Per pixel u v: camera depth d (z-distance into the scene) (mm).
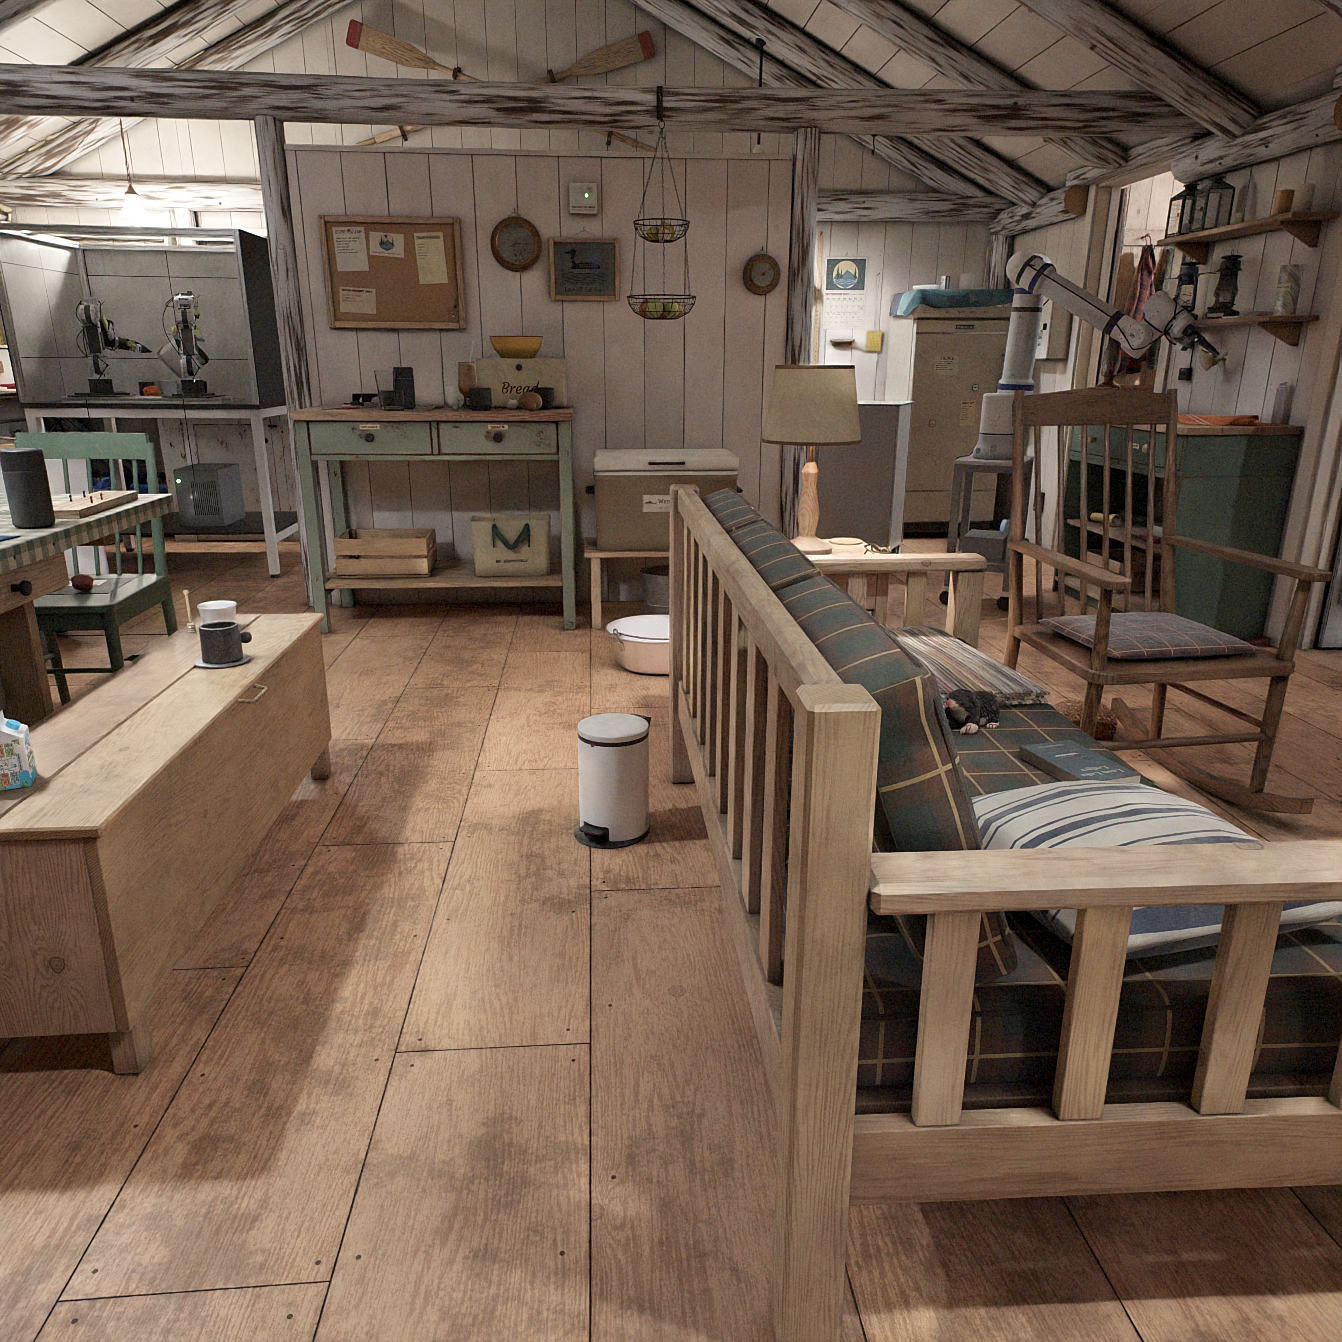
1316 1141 1170
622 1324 1237
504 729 3196
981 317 6212
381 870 2317
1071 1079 1126
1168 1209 1409
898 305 6403
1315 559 3999
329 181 4269
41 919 1549
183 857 1828
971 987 1081
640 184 4355
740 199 4401
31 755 1668
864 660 1115
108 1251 1342
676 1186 1439
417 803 2665
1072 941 1211
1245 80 3997
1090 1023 1105
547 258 4415
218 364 5836
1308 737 3150
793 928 1045
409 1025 1782
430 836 2481
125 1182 1453
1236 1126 1156
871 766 969
